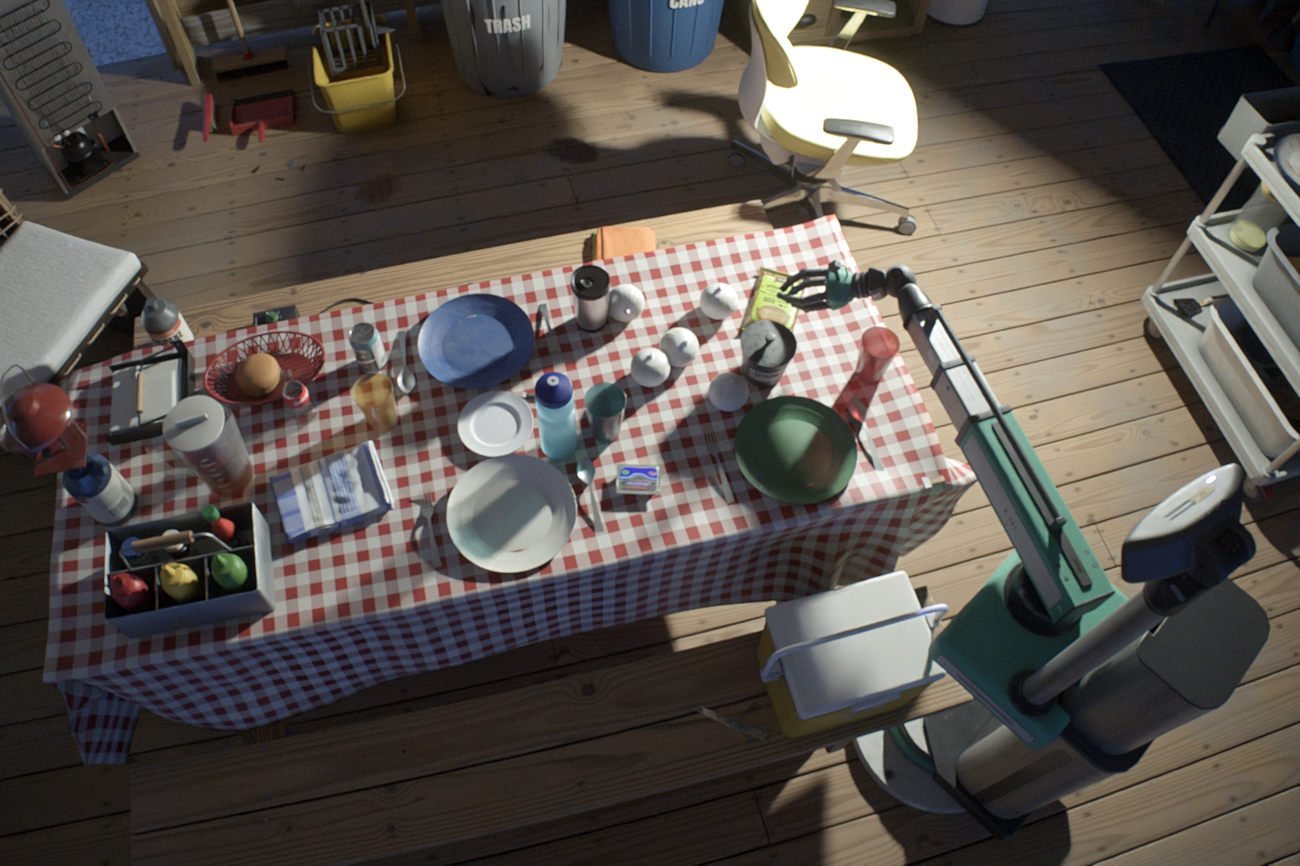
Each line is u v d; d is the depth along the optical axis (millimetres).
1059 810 2320
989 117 3764
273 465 1997
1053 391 3042
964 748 2264
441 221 3383
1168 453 2921
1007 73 3924
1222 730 2431
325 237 3333
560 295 2259
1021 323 3192
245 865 1824
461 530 1914
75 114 3218
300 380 2113
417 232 3357
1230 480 1163
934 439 2052
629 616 2155
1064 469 2883
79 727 1801
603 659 2537
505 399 2091
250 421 2055
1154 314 3035
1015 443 1754
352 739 1980
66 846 2203
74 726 1770
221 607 1745
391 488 1977
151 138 3605
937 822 2307
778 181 3526
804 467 2024
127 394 2045
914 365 3087
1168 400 3031
